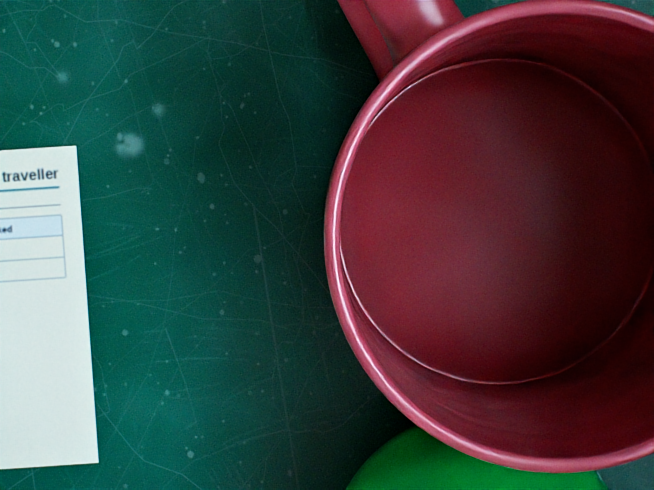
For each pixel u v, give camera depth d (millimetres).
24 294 362
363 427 364
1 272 362
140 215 362
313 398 364
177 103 361
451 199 358
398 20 276
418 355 360
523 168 357
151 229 362
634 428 277
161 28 360
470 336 359
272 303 363
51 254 362
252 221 362
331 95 361
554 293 358
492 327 359
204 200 362
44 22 361
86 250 362
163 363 363
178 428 364
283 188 362
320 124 361
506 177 357
